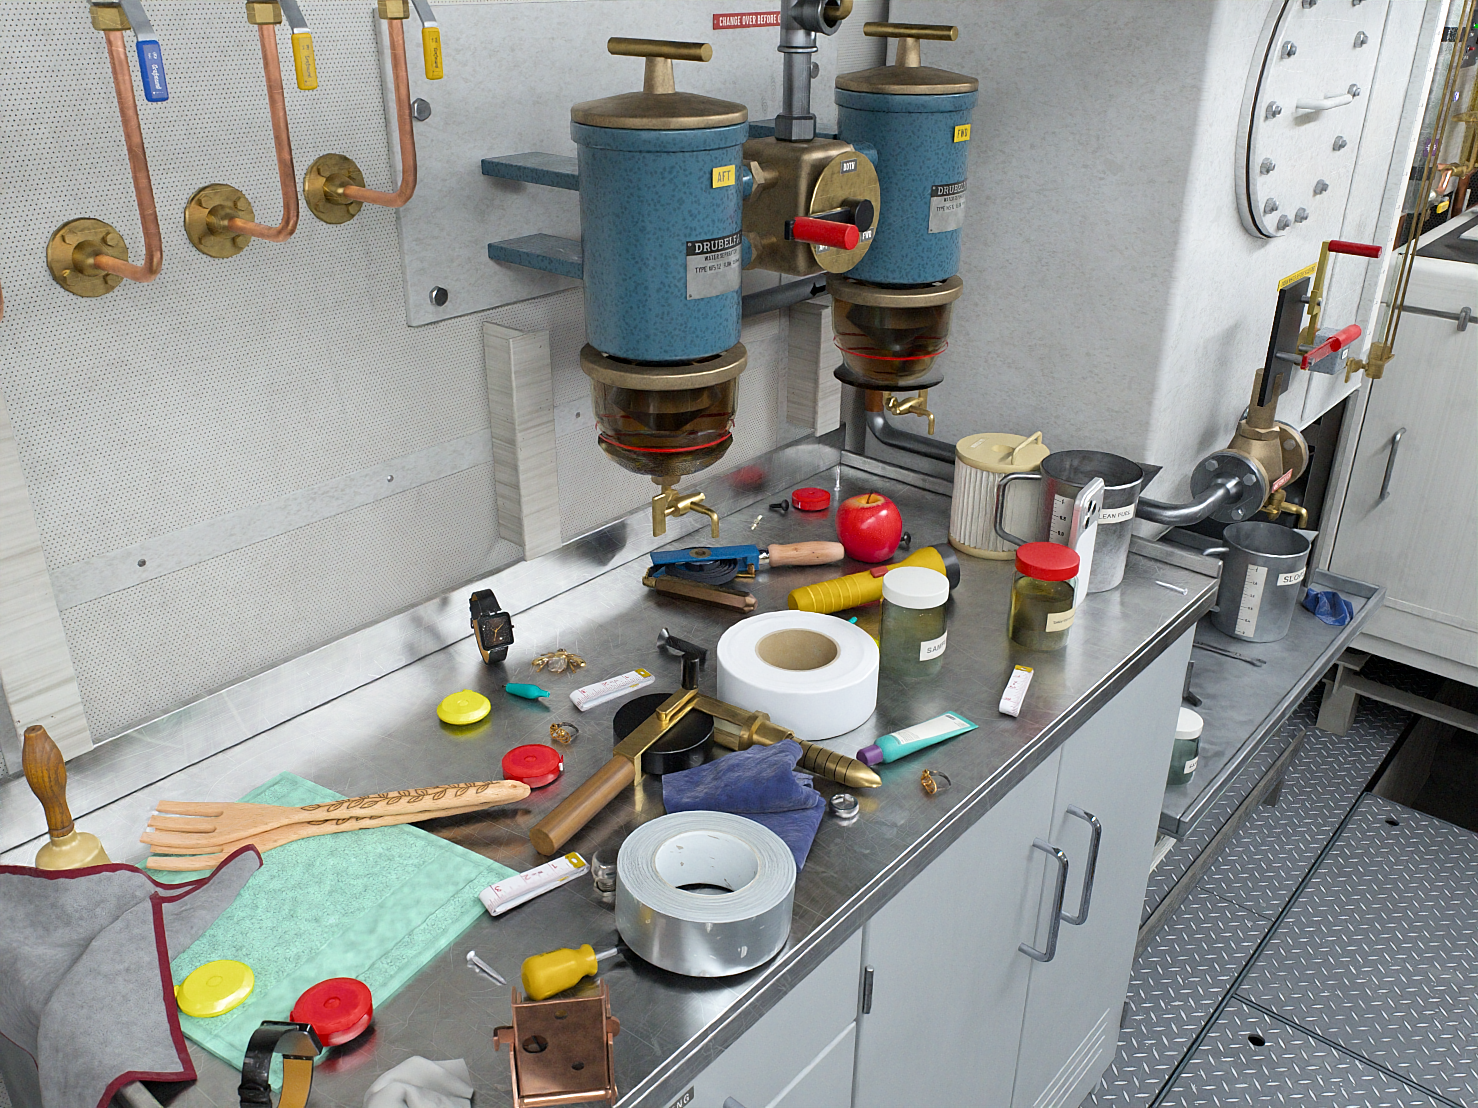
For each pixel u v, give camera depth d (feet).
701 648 4.236
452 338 4.087
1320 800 8.201
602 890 3.185
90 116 3.062
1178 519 4.969
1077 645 4.355
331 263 3.675
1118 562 4.682
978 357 5.436
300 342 3.672
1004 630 4.447
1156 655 4.515
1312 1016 6.535
